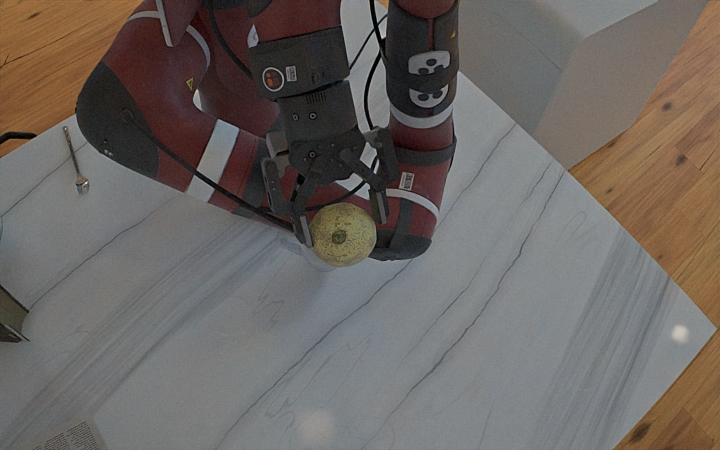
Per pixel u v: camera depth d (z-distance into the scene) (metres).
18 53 2.383
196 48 0.771
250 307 0.976
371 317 0.978
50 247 1.008
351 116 0.598
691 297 1.954
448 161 0.880
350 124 0.597
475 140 1.164
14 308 0.901
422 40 0.645
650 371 0.944
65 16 2.501
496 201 1.098
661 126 2.338
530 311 0.994
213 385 0.909
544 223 1.080
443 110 0.778
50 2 2.551
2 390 0.874
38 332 0.929
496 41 1.542
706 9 2.788
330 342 0.954
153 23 0.741
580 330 0.979
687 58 2.570
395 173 0.649
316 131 0.584
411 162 0.841
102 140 0.705
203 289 0.987
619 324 0.986
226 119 0.923
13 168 1.086
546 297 1.007
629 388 0.929
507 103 1.642
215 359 0.930
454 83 0.750
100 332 0.938
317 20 0.546
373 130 0.640
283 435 0.877
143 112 0.697
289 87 0.542
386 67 0.736
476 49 1.639
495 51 1.568
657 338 0.975
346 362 0.939
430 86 0.708
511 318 0.986
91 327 0.941
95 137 0.705
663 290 1.022
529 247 1.054
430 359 0.947
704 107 2.417
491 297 1.004
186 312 0.965
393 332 0.967
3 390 0.875
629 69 1.707
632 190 2.167
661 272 1.040
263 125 0.951
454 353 0.953
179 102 0.728
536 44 1.423
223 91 0.885
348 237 0.633
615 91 1.790
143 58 0.715
